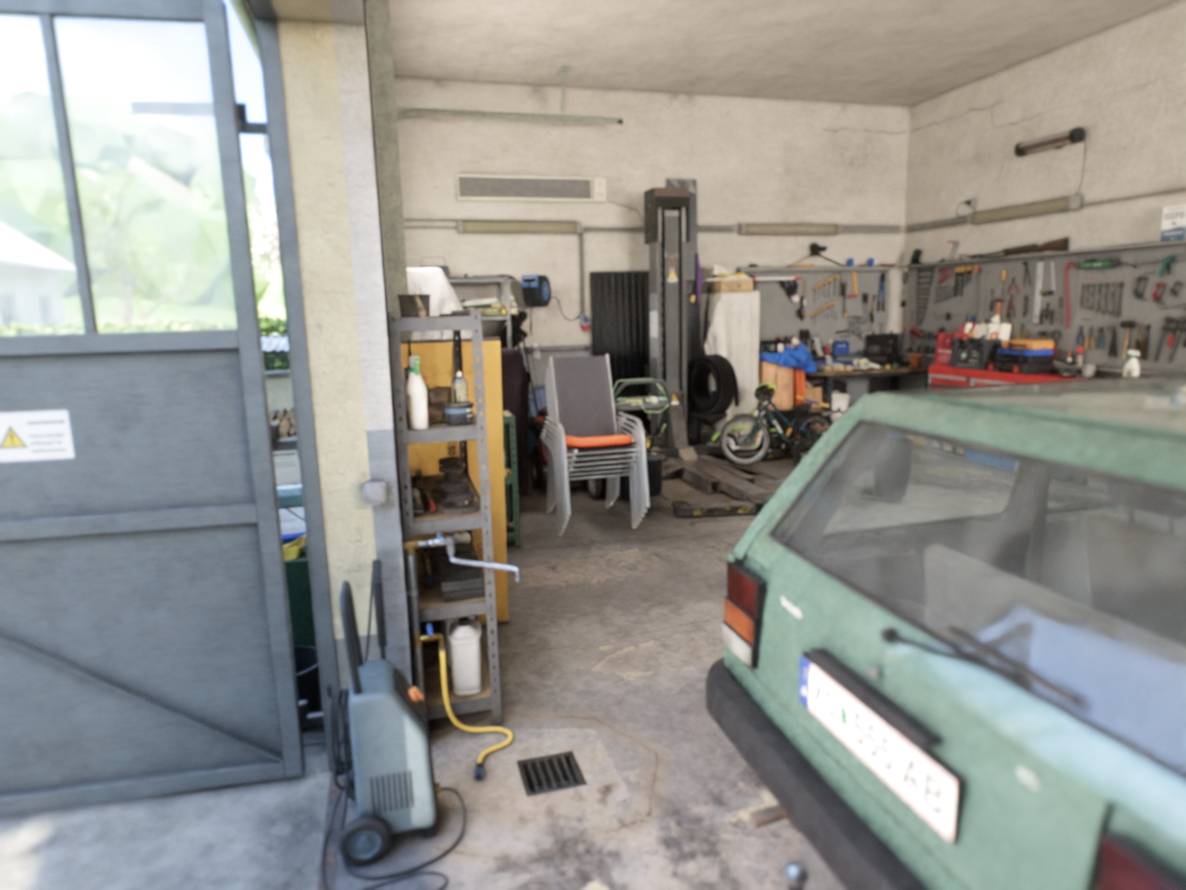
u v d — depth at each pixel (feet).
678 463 23.288
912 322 28.791
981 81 24.861
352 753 7.660
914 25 19.932
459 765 8.779
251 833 7.707
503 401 19.001
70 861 7.370
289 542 11.559
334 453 8.144
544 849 7.378
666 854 7.280
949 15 19.295
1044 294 22.905
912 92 26.376
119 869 7.247
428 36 19.896
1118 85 20.329
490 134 24.222
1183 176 18.867
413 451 11.504
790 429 24.561
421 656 9.167
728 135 26.461
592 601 13.578
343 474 8.207
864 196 28.337
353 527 8.330
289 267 7.699
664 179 26.074
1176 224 18.754
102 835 7.731
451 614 9.192
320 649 8.432
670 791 8.213
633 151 25.608
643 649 11.639
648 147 25.727
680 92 25.702
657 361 24.900
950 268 26.669
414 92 23.399
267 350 22.698
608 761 8.785
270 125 7.440
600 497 20.997
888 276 29.074
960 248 26.283
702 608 13.150
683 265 24.508
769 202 27.306
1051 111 22.379
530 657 11.453
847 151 27.828
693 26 19.643
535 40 20.371
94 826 7.871
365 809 7.242
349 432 8.151
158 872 7.196
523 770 8.656
